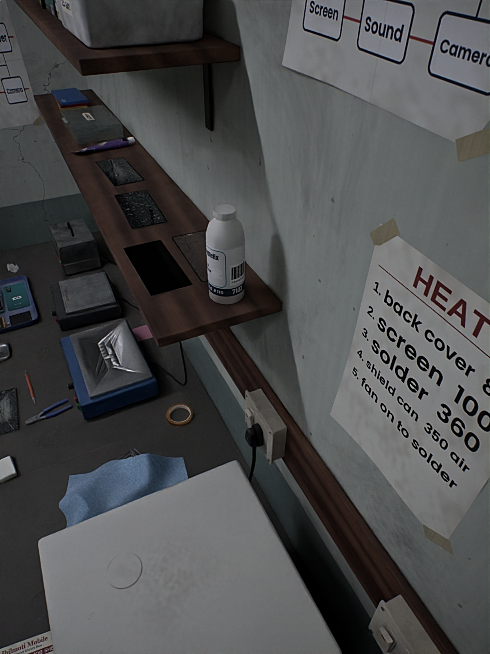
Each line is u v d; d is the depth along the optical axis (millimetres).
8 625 902
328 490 736
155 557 705
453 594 533
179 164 1014
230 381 1118
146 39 614
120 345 1398
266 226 710
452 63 348
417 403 494
